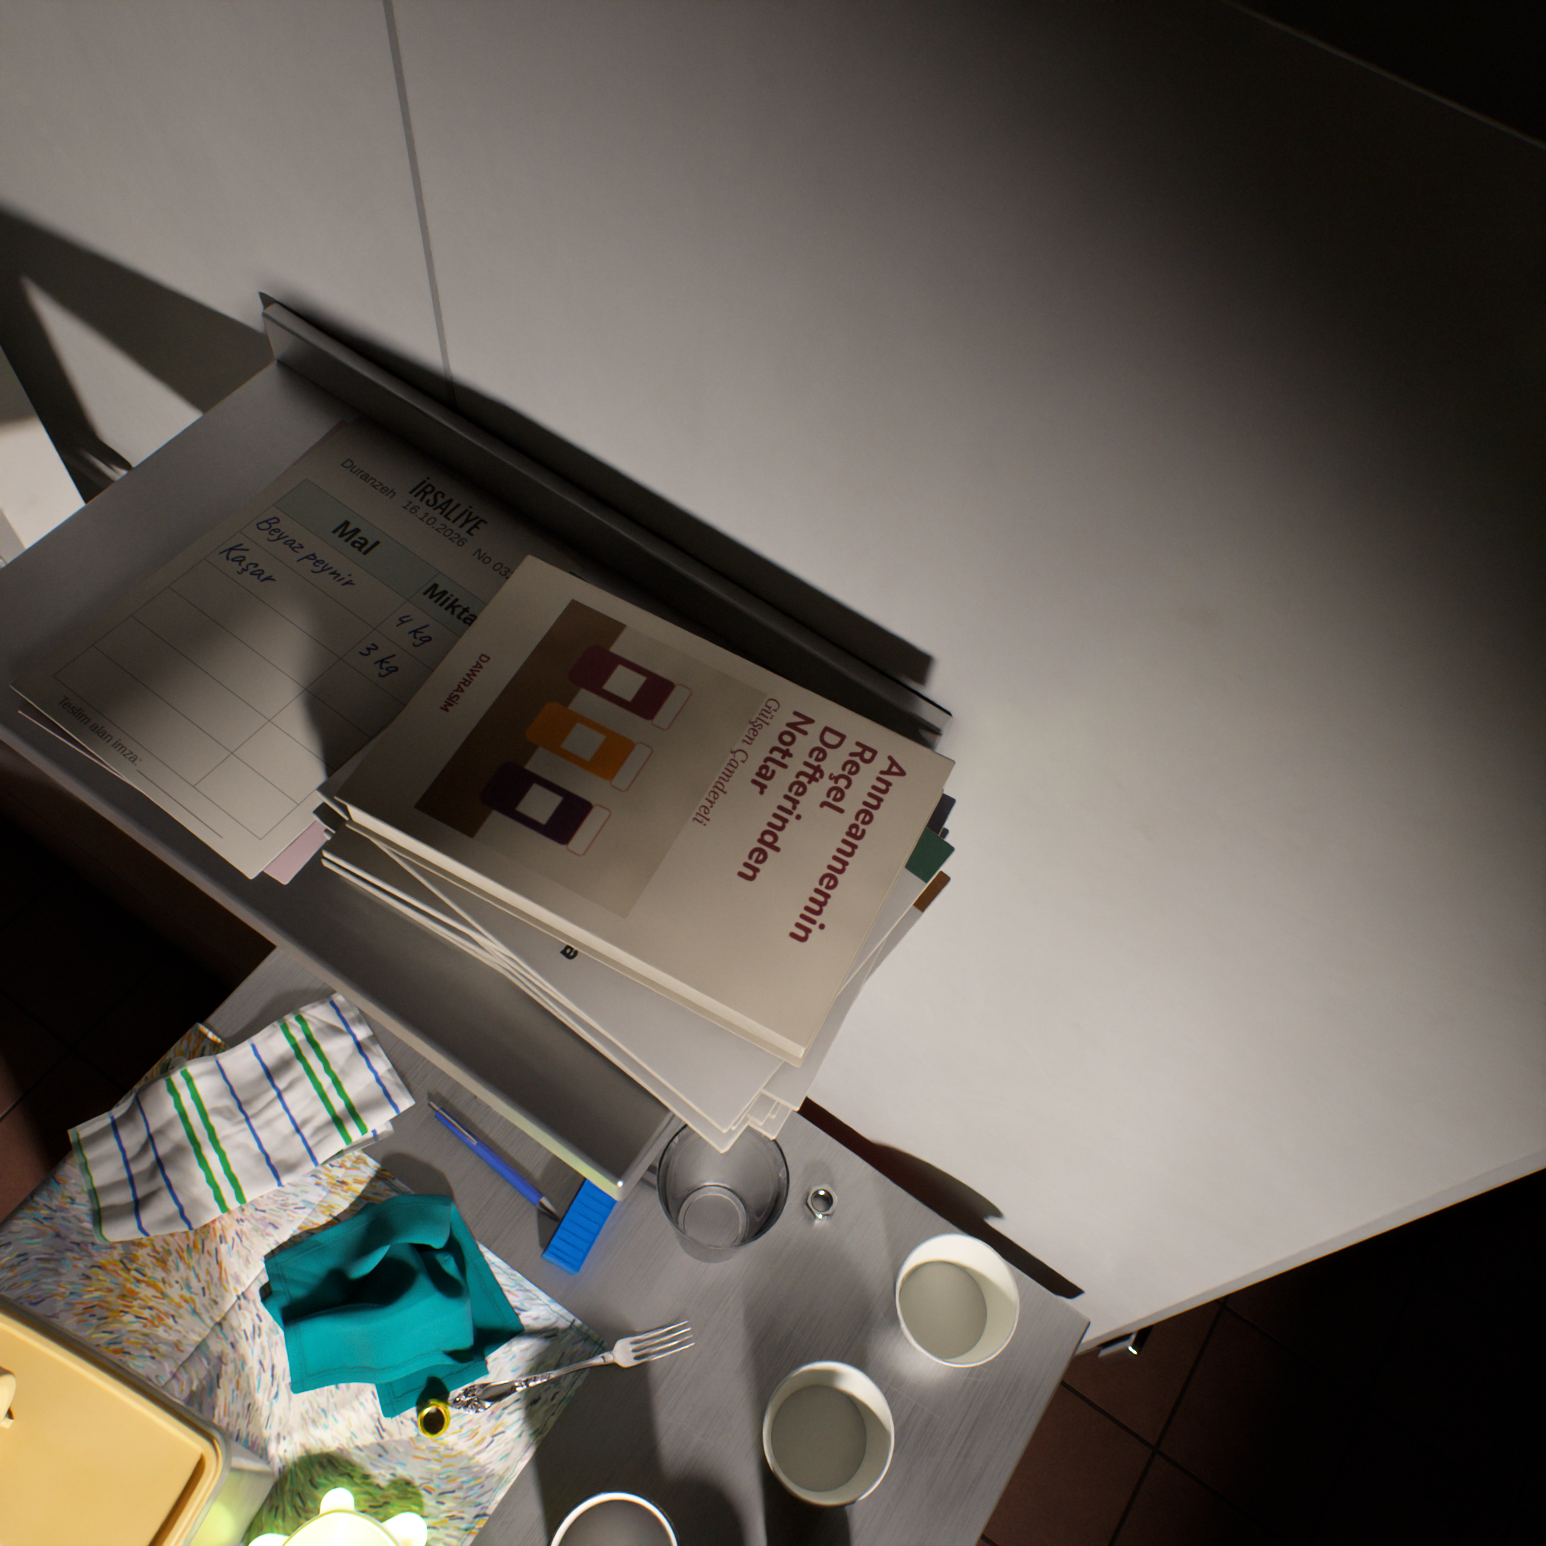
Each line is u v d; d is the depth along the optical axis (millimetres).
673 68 418
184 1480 727
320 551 627
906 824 515
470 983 533
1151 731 513
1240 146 333
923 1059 887
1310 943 551
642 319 513
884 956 534
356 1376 941
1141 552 450
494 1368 955
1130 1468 1639
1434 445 361
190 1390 931
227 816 557
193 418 829
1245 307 364
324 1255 977
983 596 514
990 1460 957
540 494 627
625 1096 516
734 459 543
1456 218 316
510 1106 512
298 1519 899
